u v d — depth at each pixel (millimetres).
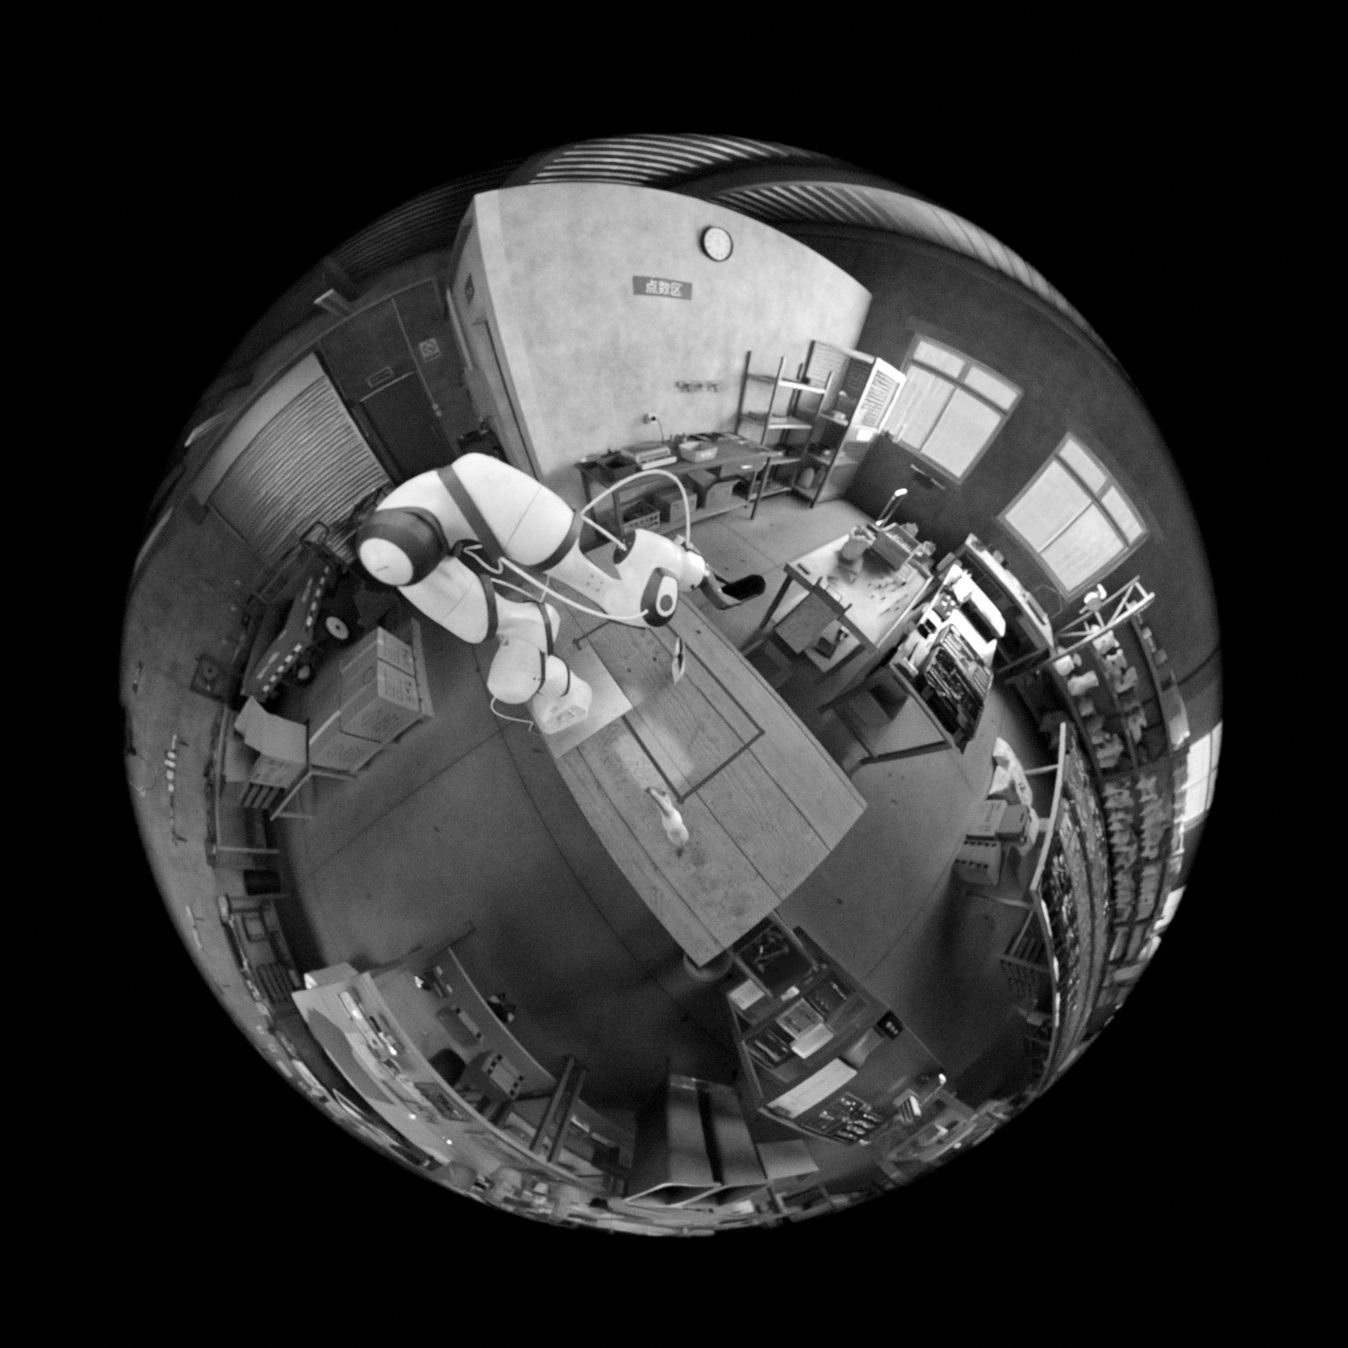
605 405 1299
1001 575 1501
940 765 1476
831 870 1231
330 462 1272
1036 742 1515
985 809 1216
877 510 2711
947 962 816
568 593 1023
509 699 461
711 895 607
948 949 866
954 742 810
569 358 903
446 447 2451
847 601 1265
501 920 1058
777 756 774
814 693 1701
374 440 1582
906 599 1321
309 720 1021
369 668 1159
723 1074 647
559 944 1036
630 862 642
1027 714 1662
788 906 1155
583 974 967
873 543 1387
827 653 1643
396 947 823
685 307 817
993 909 877
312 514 1498
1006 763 1348
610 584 477
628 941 1073
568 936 1062
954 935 907
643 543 377
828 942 1040
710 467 1656
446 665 1719
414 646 1672
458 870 1150
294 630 1005
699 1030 823
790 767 760
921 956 893
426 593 284
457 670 1703
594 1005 881
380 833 1156
